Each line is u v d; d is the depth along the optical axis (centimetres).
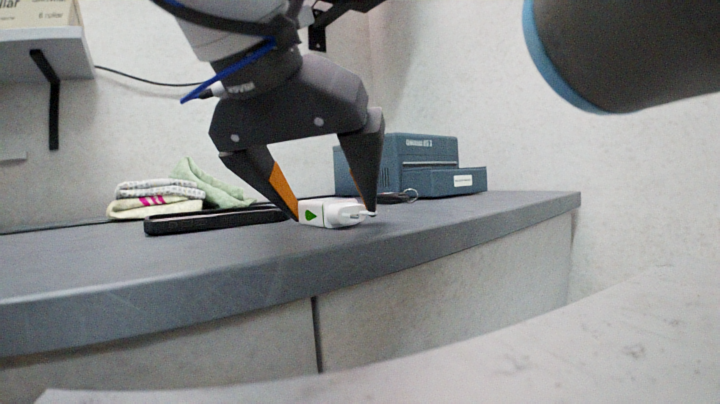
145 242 24.0
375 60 99.1
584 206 54.4
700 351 8.6
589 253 54.1
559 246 51.0
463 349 13.5
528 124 62.4
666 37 6.5
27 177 47.5
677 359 8.8
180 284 14.6
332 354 22.7
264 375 19.4
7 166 44.6
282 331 20.2
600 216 51.9
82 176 55.0
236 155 23.5
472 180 56.4
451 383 11.1
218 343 17.6
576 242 56.2
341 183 72.7
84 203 55.5
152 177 64.4
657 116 41.2
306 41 86.0
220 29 13.2
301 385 11.6
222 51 15.0
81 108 53.8
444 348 13.8
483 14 66.5
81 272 14.5
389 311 25.9
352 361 23.8
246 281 16.7
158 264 16.5
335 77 19.0
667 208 41.4
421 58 83.9
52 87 48.6
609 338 11.9
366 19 98.7
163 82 64.3
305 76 17.9
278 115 19.4
